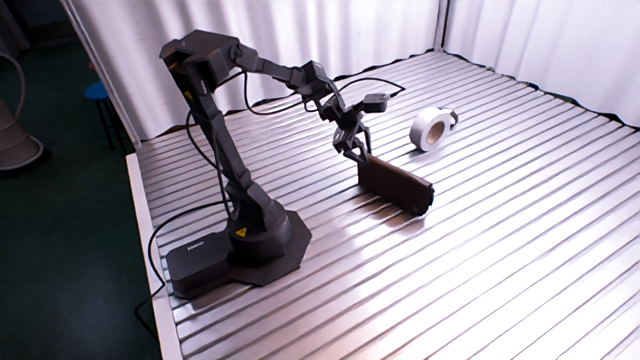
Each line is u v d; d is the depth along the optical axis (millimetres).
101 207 2081
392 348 585
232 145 571
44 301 1614
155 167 1023
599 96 1061
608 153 930
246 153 1045
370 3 1309
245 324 637
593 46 1051
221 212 860
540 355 561
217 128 524
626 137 997
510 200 837
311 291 686
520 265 689
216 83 472
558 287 648
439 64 1433
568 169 911
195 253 699
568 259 693
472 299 643
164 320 655
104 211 2053
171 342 622
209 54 448
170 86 1112
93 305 1580
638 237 735
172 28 1017
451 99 1207
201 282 687
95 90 2217
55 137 2746
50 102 3241
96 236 1904
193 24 1032
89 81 3559
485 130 1051
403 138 1048
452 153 988
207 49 458
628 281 648
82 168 2401
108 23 933
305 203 864
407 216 808
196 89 476
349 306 648
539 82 1227
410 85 1308
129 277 1683
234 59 481
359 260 724
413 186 759
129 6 953
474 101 1200
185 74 462
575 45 1082
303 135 1098
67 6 854
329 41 1289
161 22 991
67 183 2283
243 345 607
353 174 937
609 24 994
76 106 3141
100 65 948
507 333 603
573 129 1024
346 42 1334
